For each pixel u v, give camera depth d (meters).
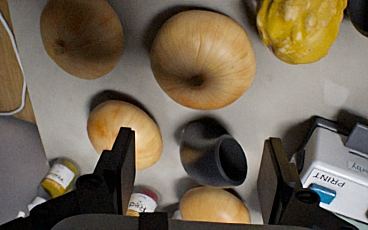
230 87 0.295
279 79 0.334
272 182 0.157
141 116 0.380
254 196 0.448
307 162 0.311
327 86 0.319
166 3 0.325
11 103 0.774
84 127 0.479
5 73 0.716
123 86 0.408
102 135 0.382
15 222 0.130
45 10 0.319
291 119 0.357
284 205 0.145
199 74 0.288
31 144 0.762
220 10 0.311
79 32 0.306
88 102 0.445
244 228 0.115
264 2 0.248
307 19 0.226
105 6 0.310
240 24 0.313
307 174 0.306
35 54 0.426
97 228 0.111
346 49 0.291
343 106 0.326
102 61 0.324
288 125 0.362
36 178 0.696
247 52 0.286
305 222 0.128
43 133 0.525
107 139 0.381
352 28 0.278
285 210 0.134
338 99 0.323
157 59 0.300
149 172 0.491
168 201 0.519
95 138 0.392
